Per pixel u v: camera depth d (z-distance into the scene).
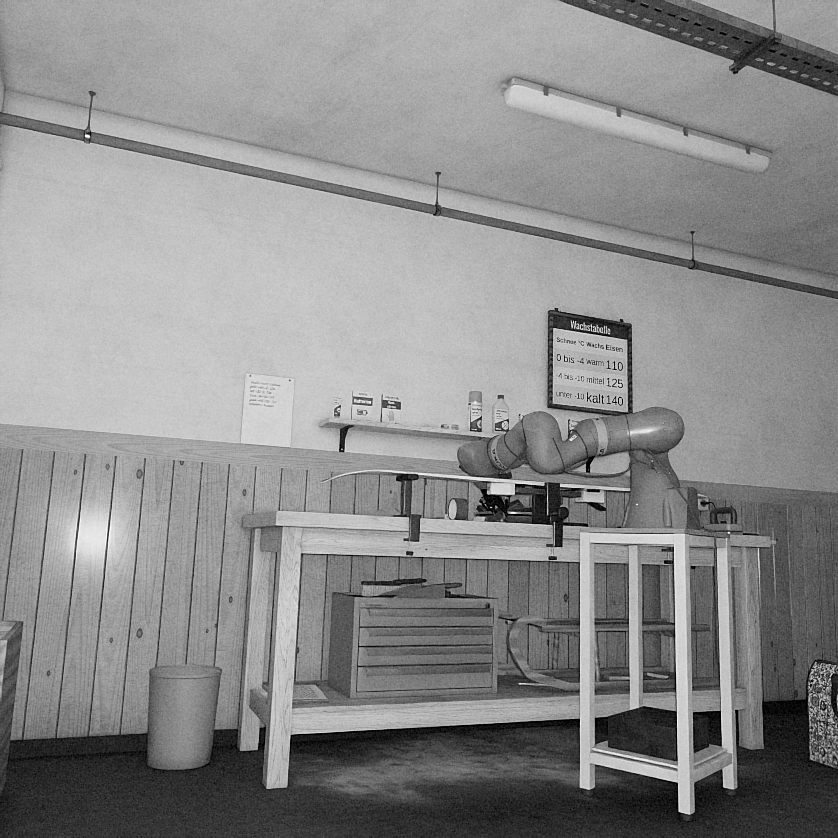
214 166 3.256
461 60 2.827
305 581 3.304
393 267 3.663
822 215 3.978
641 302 4.198
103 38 2.773
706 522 4.163
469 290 3.802
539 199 3.910
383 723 2.755
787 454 4.451
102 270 3.162
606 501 3.940
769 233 4.217
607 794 2.627
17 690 2.849
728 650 2.735
